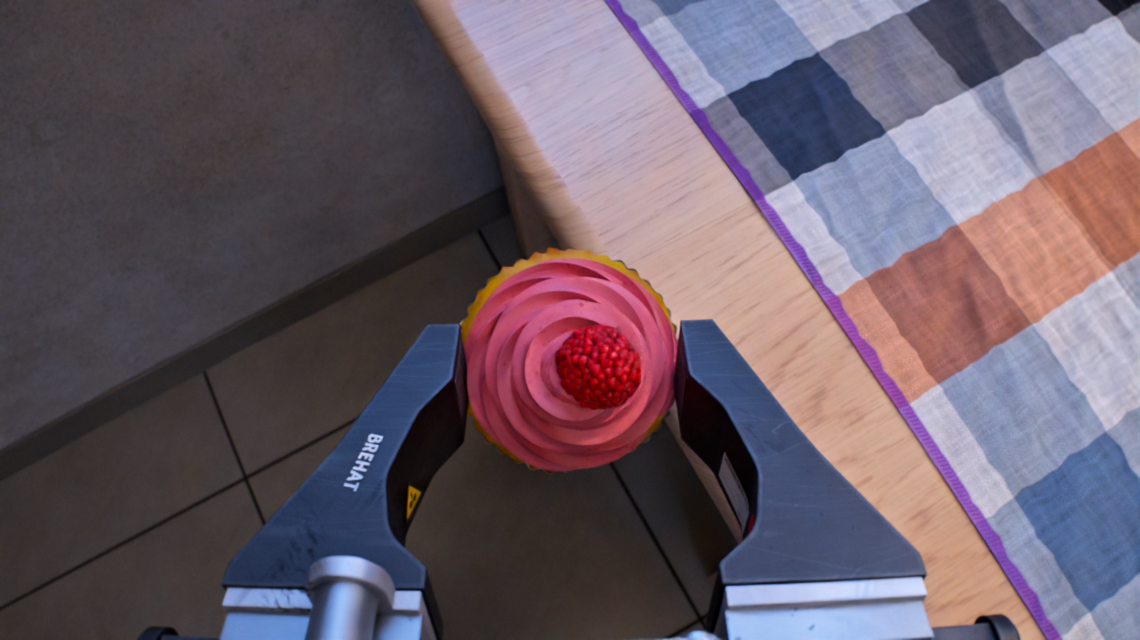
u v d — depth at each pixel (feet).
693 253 0.993
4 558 3.273
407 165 3.038
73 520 3.329
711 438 0.637
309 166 2.733
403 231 3.453
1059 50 1.081
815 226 0.997
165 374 3.384
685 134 1.052
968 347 0.937
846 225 0.996
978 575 0.849
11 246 2.262
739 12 1.116
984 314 0.950
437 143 3.014
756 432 0.580
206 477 3.383
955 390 0.919
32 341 2.709
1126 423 0.897
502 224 3.754
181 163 2.380
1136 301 0.949
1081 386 0.915
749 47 1.094
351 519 0.528
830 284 0.970
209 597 3.208
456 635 3.138
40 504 3.356
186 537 3.296
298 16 2.132
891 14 1.110
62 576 3.250
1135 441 0.889
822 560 0.497
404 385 0.623
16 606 3.200
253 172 2.602
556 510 3.298
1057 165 1.019
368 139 2.776
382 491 0.546
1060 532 0.858
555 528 3.273
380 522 0.526
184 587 3.223
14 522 3.329
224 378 3.536
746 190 1.017
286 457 3.412
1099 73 1.070
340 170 2.846
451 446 0.668
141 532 3.312
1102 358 0.926
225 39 2.064
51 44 1.772
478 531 3.278
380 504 0.538
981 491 0.878
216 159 2.451
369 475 0.556
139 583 3.231
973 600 0.841
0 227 2.171
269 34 2.132
